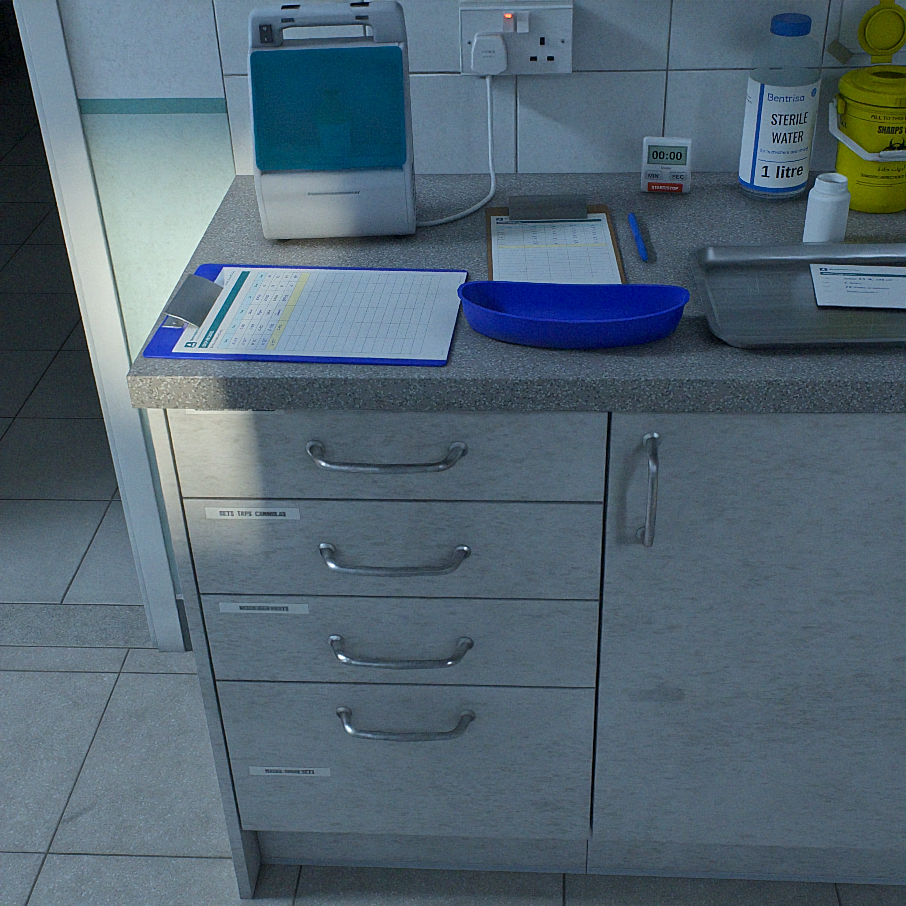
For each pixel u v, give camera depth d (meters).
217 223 1.650
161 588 2.220
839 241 1.497
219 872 1.896
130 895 1.867
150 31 1.691
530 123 1.728
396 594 1.515
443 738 1.586
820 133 1.712
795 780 1.647
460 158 1.762
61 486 2.761
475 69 1.635
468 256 1.542
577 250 1.538
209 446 1.412
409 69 1.698
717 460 1.381
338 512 1.452
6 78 5.277
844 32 1.636
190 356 1.346
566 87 1.698
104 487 2.753
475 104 1.718
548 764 1.660
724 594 1.484
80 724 2.161
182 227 1.846
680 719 1.600
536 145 1.745
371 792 1.711
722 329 1.363
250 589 1.525
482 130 1.738
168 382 1.322
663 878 1.863
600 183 1.725
